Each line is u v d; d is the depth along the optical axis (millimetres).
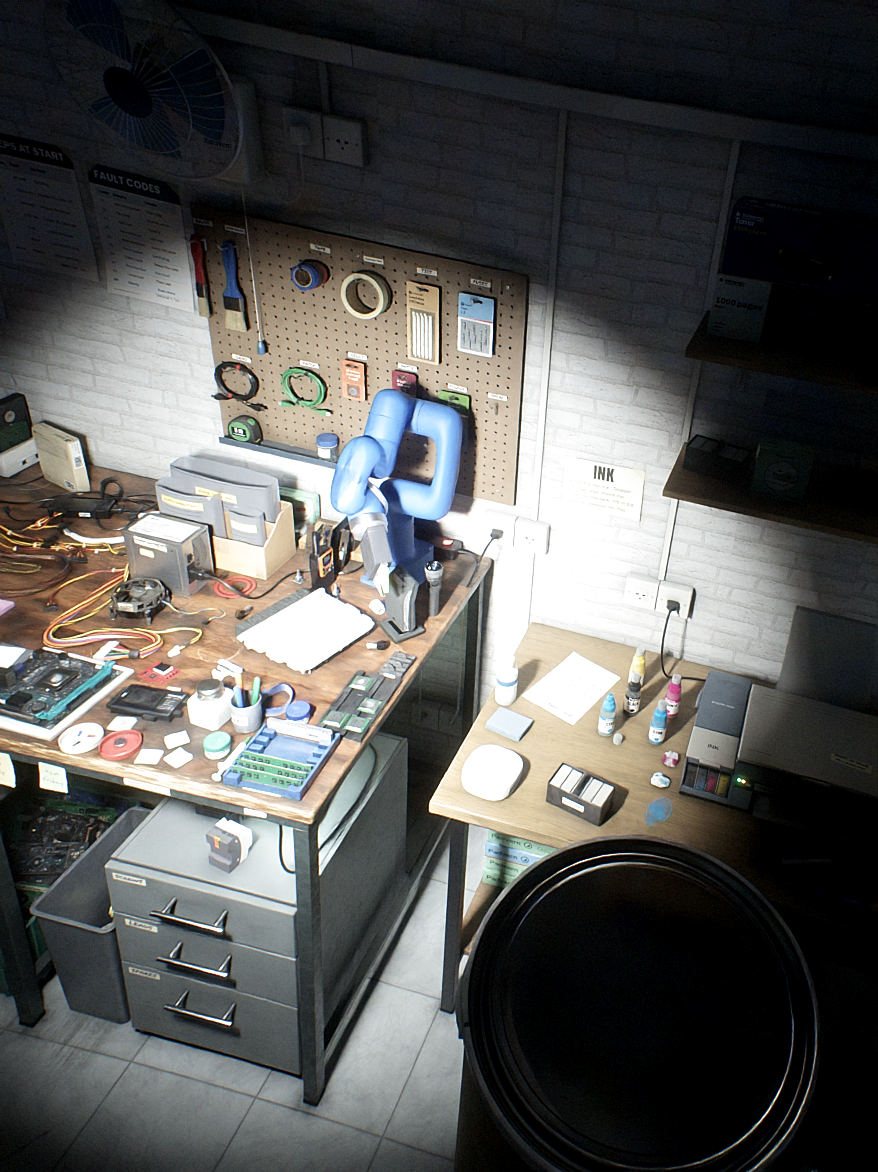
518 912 1681
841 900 1926
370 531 2013
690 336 2074
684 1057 1512
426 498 2200
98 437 2634
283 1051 2225
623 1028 1536
